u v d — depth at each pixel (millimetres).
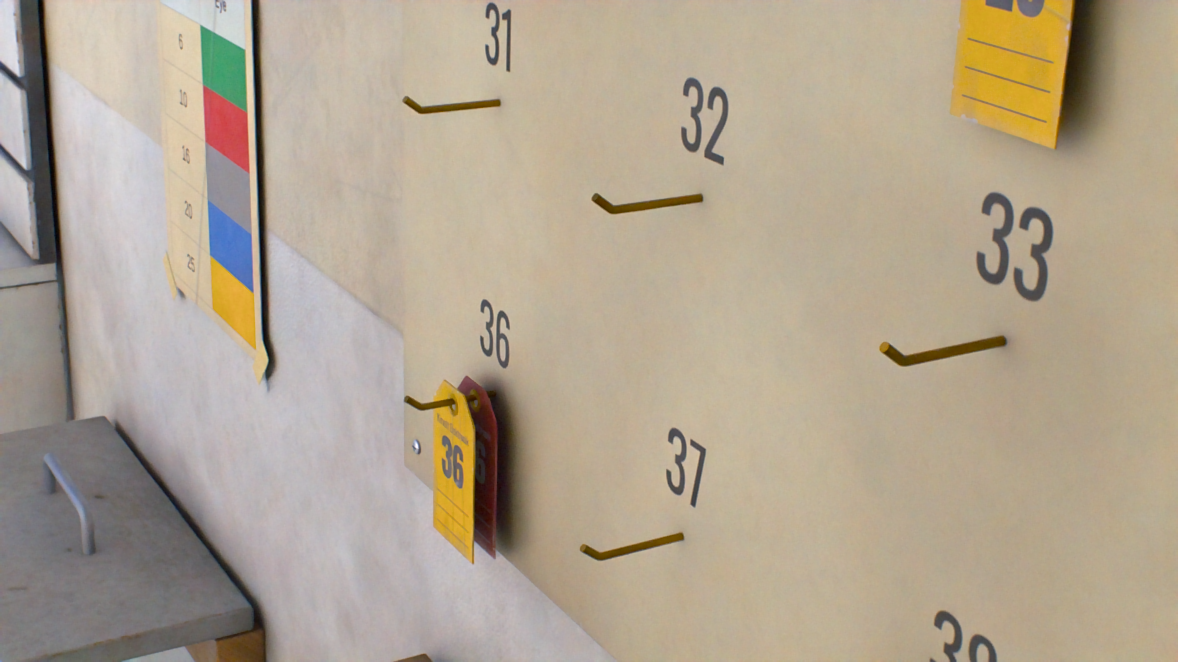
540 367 824
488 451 861
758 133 644
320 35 1055
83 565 1366
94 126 1550
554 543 838
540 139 791
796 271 636
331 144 1066
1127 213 494
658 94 699
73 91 1597
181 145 1312
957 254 559
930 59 557
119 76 1456
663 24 689
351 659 1170
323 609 1204
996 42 514
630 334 746
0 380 1738
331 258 1093
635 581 774
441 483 887
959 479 574
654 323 728
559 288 796
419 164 909
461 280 885
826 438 635
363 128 1019
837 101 601
